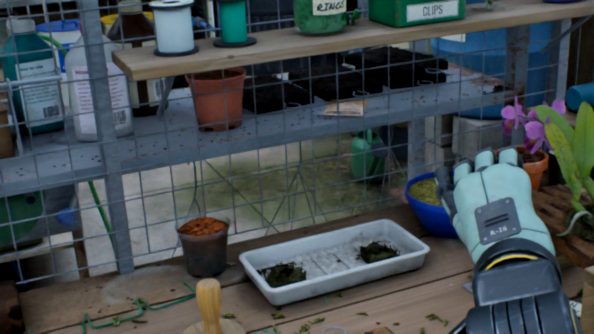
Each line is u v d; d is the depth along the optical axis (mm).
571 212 1063
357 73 1655
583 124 1066
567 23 1481
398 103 1513
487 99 1544
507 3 1359
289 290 1144
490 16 1253
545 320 509
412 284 1198
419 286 1190
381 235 1338
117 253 1252
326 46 1131
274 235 1380
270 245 1344
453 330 610
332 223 1416
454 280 1203
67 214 2658
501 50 3300
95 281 1252
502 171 664
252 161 4192
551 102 1542
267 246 1341
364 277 1196
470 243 644
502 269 577
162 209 3643
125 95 1375
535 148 1128
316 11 1147
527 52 1461
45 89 1412
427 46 3849
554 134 1044
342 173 3967
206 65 1065
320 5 1143
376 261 1246
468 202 663
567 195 1157
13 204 2428
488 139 3432
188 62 1054
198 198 3747
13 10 5112
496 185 658
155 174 4076
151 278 1253
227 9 1111
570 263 1220
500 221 631
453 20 1235
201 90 1365
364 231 1323
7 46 1393
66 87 4843
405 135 4078
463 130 3491
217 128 1394
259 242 1357
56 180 1241
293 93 1538
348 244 1314
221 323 1085
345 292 1185
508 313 525
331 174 3961
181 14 1070
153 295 1202
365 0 3852
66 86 4841
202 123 1401
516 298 560
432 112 1412
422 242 1251
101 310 1167
